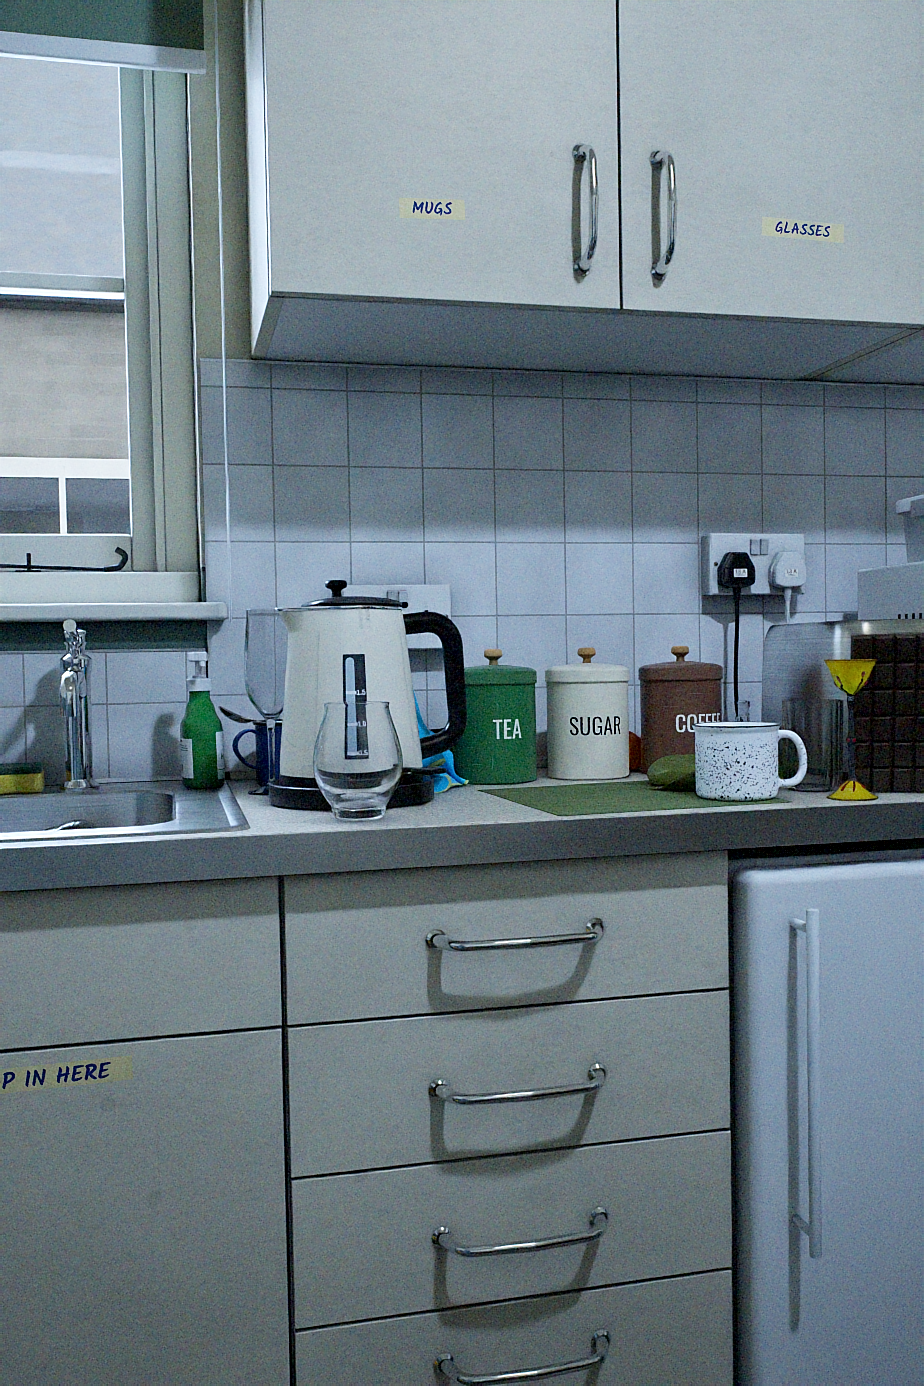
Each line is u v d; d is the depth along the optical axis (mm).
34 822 1462
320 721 1286
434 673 1676
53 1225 1100
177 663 1596
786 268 1460
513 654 1701
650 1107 1231
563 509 1711
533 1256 1207
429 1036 1175
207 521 1599
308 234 1328
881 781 1339
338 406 1634
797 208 1461
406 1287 1178
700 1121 1244
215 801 1354
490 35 1368
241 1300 1141
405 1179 1174
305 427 1625
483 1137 1191
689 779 1367
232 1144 1135
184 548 1684
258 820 1204
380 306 1381
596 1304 1224
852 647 1314
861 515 1818
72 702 1377
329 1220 1158
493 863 1185
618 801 1296
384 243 1348
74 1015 1099
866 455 1817
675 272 1427
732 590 1736
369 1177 1166
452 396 1670
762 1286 1234
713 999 1243
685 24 1421
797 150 1459
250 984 1134
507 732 1496
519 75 1377
